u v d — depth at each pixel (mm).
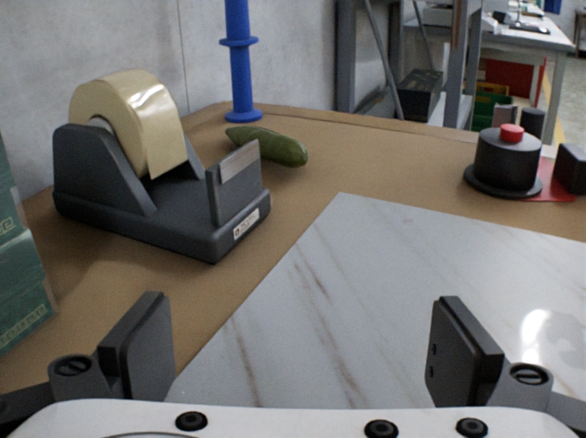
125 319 115
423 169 508
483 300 307
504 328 281
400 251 366
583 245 358
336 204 439
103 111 367
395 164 522
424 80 1478
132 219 378
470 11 1160
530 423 64
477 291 316
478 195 449
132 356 105
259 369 264
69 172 399
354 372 259
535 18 2611
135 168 380
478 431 61
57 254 380
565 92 4033
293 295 323
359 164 525
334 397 243
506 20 2019
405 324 292
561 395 89
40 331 294
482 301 306
